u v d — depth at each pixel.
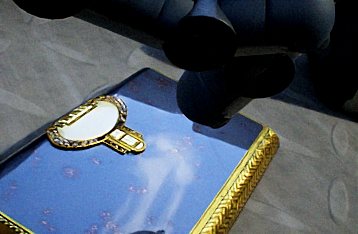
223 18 0.094
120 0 0.090
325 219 0.175
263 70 0.114
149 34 0.096
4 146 0.156
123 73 0.214
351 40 0.229
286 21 0.094
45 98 0.183
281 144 0.206
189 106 0.126
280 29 0.095
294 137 0.214
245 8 0.095
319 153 0.209
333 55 0.237
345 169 0.205
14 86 0.183
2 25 0.217
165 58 0.237
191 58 0.100
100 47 0.227
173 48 0.099
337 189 0.192
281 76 0.116
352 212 0.183
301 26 0.095
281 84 0.117
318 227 0.170
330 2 0.096
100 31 0.240
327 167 0.202
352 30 0.228
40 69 0.198
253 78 0.116
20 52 0.203
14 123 0.167
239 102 0.123
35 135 0.165
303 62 0.284
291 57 0.112
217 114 0.126
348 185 0.196
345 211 0.182
